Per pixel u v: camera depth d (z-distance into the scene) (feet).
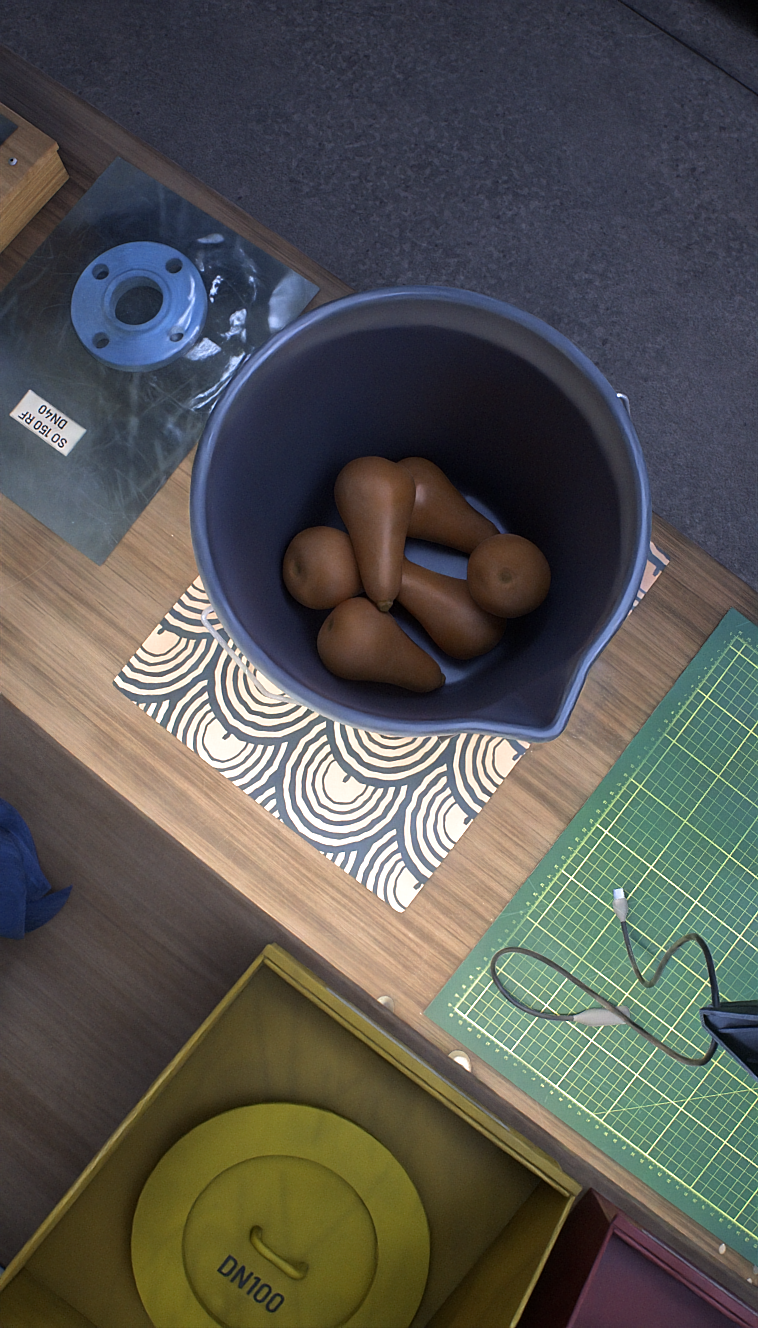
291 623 3.235
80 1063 2.099
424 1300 2.040
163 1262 1.991
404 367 2.921
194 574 3.457
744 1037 2.278
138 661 3.419
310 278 3.578
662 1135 3.261
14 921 2.021
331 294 3.572
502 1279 1.861
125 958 2.124
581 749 3.406
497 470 3.304
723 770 3.394
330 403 2.977
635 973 3.198
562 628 2.980
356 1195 2.025
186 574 3.456
